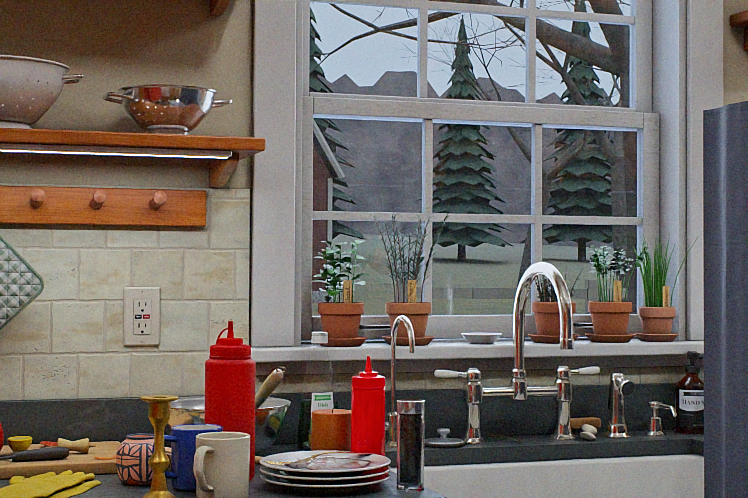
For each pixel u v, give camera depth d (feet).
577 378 8.868
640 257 8.824
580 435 8.452
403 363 8.446
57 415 7.735
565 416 8.452
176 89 7.378
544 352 8.609
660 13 9.443
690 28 9.159
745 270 5.739
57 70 7.216
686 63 9.211
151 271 7.961
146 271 7.952
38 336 7.743
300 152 8.303
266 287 8.152
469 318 8.924
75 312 7.813
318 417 7.144
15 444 7.111
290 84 8.221
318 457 6.860
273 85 8.186
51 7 7.825
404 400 6.539
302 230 8.558
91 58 7.895
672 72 9.273
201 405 7.884
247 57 8.203
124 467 6.590
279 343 8.173
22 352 7.712
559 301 7.755
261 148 7.434
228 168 7.658
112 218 7.830
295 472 6.420
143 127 7.564
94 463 6.946
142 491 6.448
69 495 6.286
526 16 9.261
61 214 7.735
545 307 8.704
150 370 7.950
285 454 6.843
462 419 8.557
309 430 7.693
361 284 8.519
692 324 9.118
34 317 7.737
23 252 7.723
